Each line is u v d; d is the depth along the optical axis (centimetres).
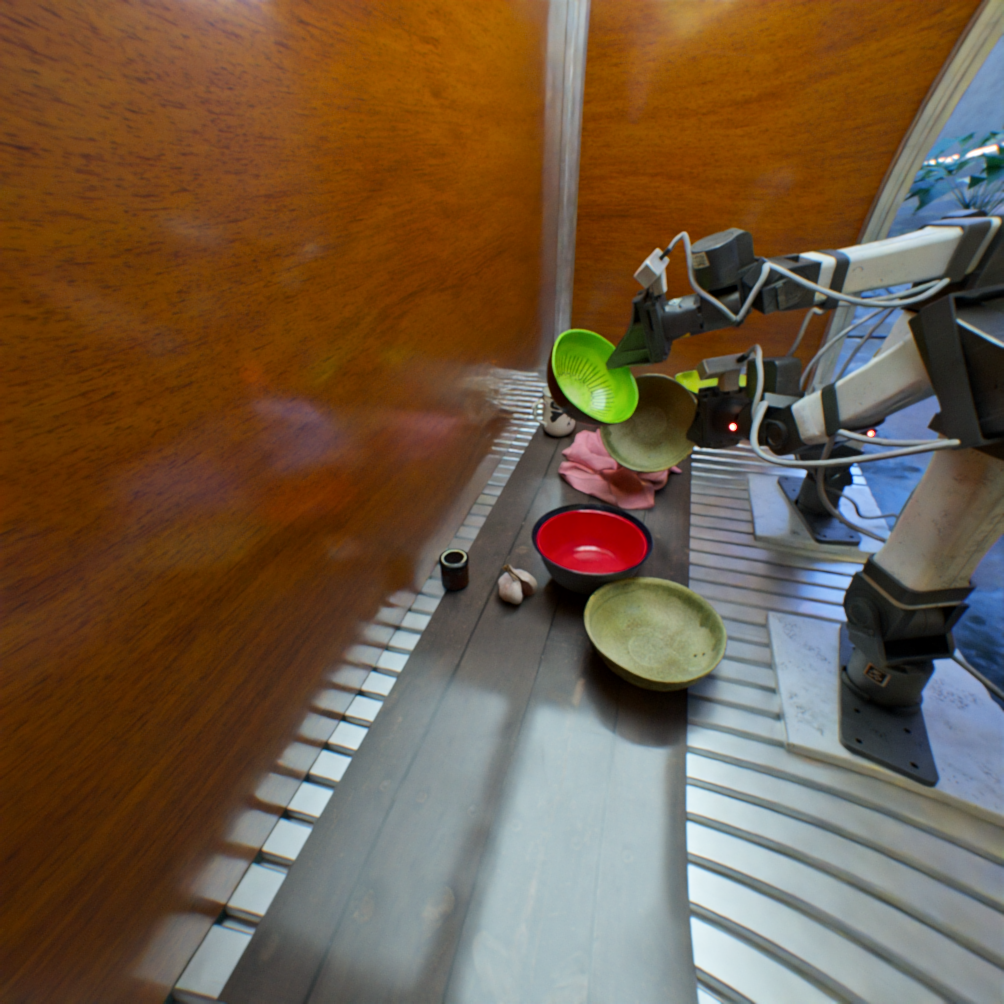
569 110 128.6
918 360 53.0
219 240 39.6
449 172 74.4
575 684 69.8
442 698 68.4
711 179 130.1
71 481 32.3
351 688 68.1
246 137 41.2
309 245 48.9
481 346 96.5
